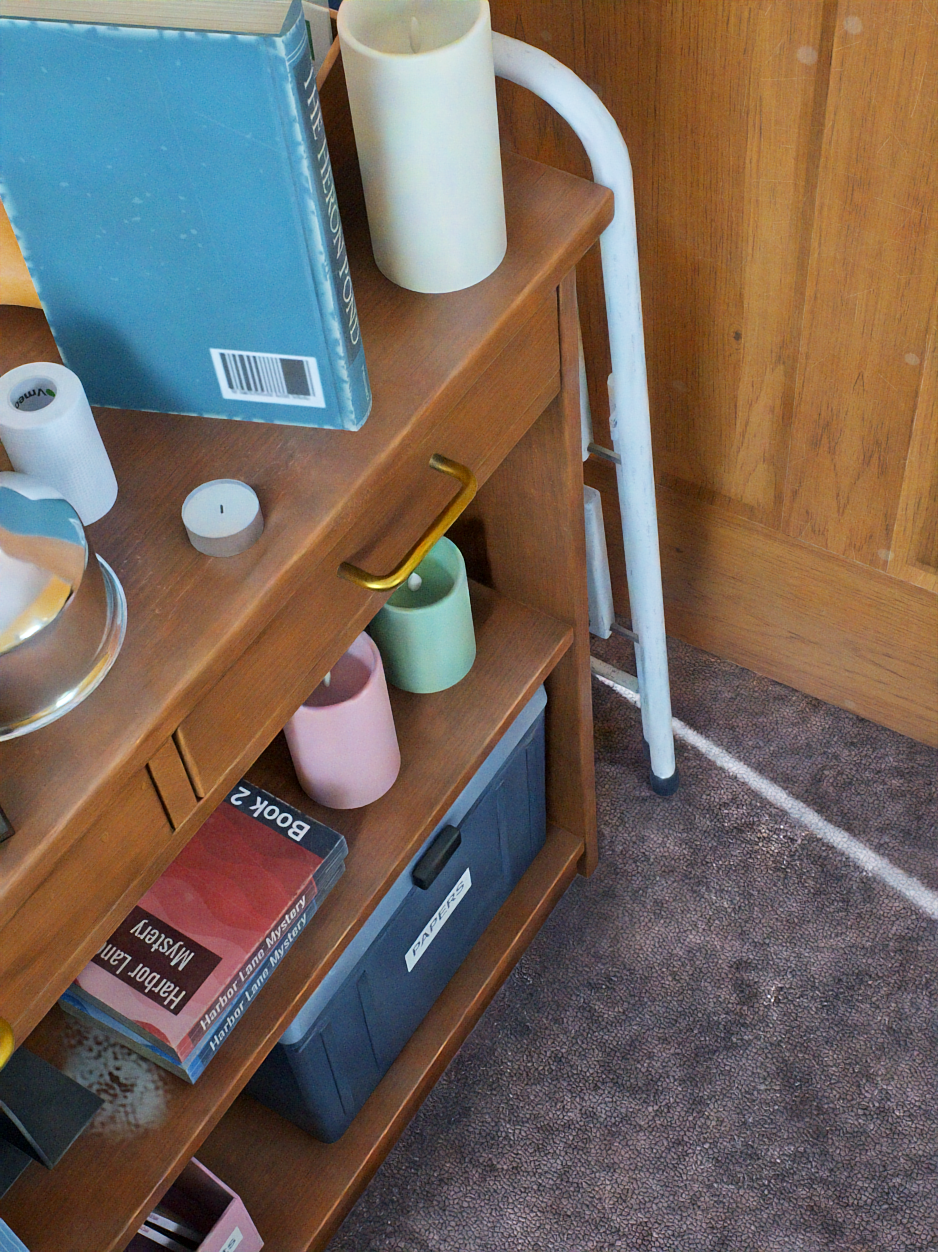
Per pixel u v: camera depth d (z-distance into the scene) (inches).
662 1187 58.45
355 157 39.31
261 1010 46.05
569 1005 62.38
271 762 50.49
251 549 34.70
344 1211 58.20
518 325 38.69
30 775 31.98
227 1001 44.96
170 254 33.27
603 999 62.42
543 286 38.96
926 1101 59.52
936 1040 60.72
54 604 31.37
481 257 38.18
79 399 33.33
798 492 59.96
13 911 31.15
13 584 31.01
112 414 37.11
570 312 42.74
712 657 70.62
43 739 32.41
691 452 61.44
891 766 67.11
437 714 51.04
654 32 48.95
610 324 44.66
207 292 33.90
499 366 40.60
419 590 49.95
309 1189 56.27
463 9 35.55
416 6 35.99
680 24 48.29
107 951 45.27
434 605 48.42
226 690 35.97
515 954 62.81
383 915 51.19
